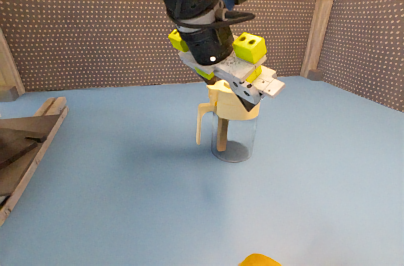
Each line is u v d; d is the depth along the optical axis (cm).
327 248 26.4
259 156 42.5
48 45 67.6
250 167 39.5
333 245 26.7
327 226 29.1
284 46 87.2
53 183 35.3
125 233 27.8
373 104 67.2
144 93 72.5
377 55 67.0
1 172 30.4
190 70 82.0
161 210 30.9
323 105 65.8
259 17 80.0
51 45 67.8
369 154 43.8
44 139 37.3
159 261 24.8
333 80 83.8
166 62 78.6
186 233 27.9
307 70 89.9
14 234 27.5
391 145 46.9
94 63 73.2
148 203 32.0
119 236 27.4
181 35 25.8
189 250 26.0
